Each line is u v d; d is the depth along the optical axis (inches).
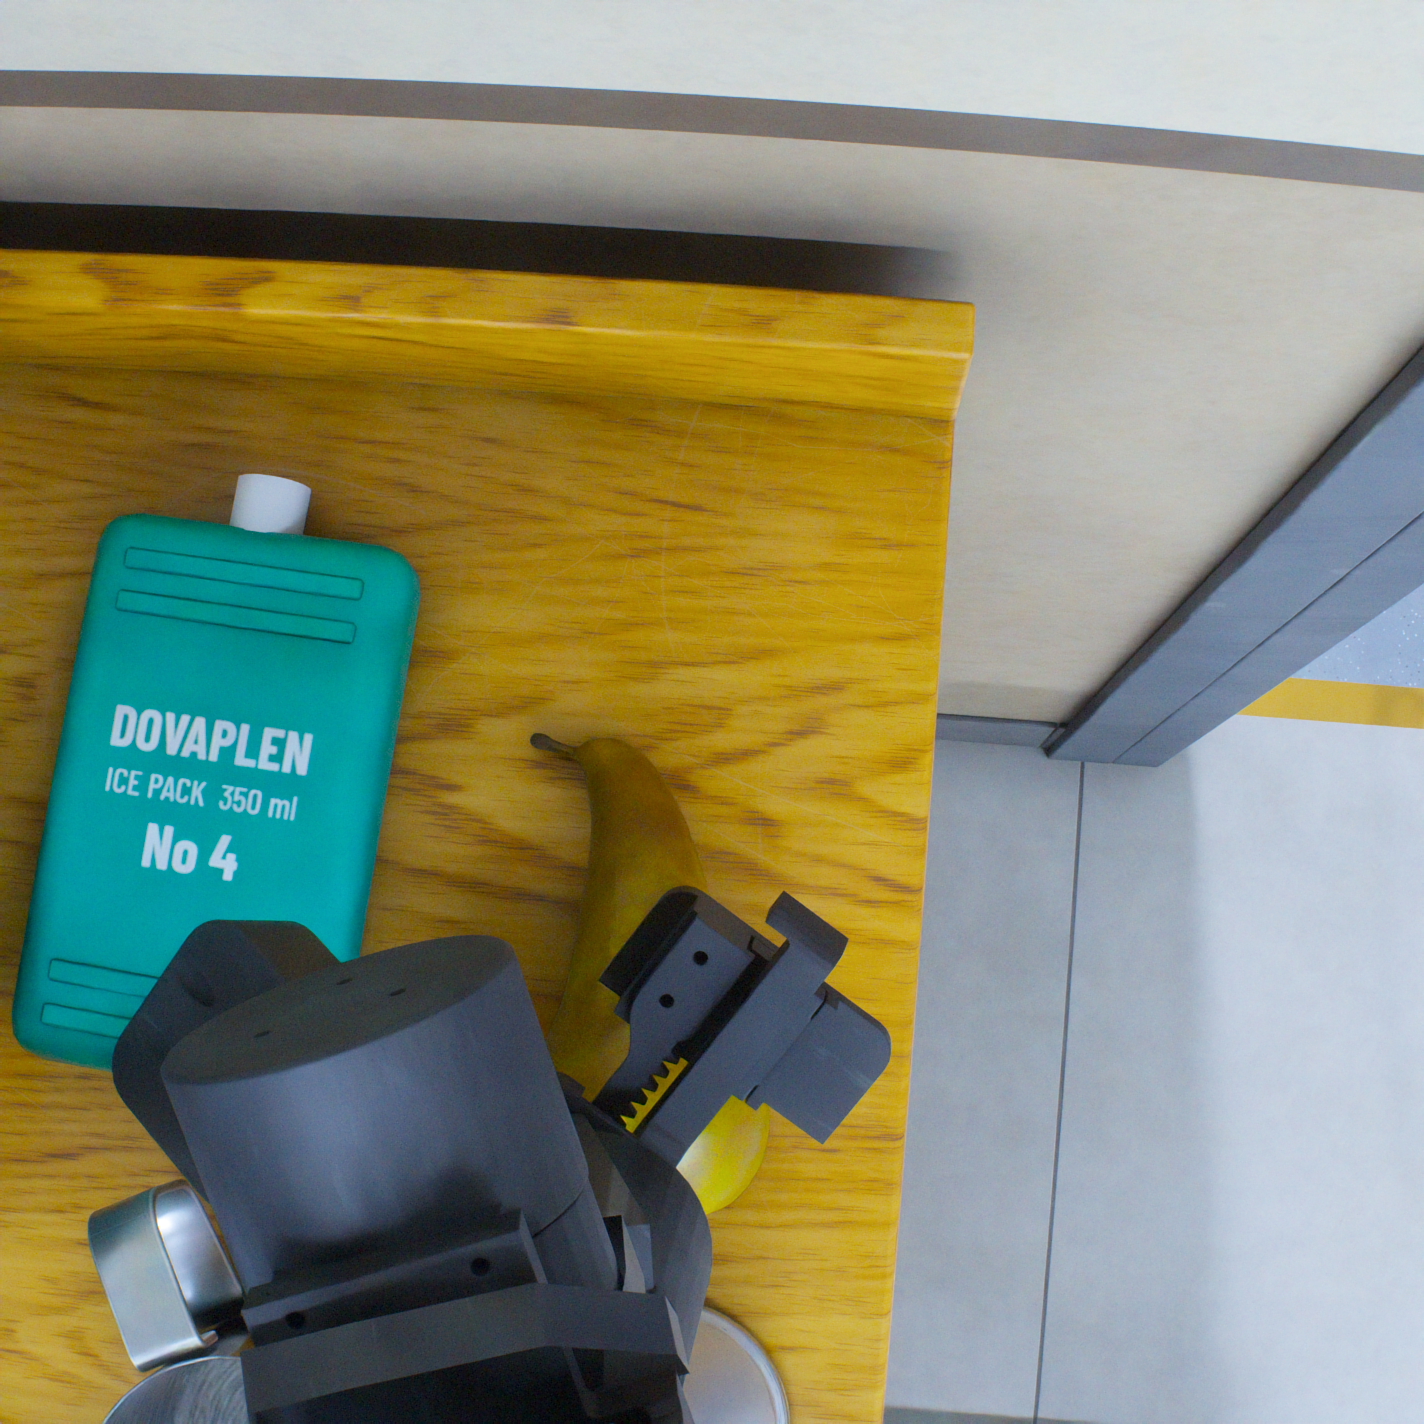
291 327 21.92
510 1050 13.14
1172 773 58.24
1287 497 30.10
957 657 46.39
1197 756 58.28
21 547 23.69
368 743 22.14
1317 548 31.64
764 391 22.94
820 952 16.95
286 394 23.84
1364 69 16.91
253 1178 12.70
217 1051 13.27
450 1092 12.72
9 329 22.61
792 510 23.43
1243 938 57.49
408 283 21.51
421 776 23.14
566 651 23.28
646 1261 15.28
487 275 21.49
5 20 17.98
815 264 22.88
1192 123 18.36
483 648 23.32
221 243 23.58
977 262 22.38
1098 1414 55.72
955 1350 56.13
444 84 18.92
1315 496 28.69
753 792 22.98
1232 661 41.49
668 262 23.20
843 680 23.13
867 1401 21.98
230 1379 22.20
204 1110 12.76
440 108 19.46
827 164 20.10
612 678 23.22
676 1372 12.86
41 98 19.70
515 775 23.10
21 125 20.40
